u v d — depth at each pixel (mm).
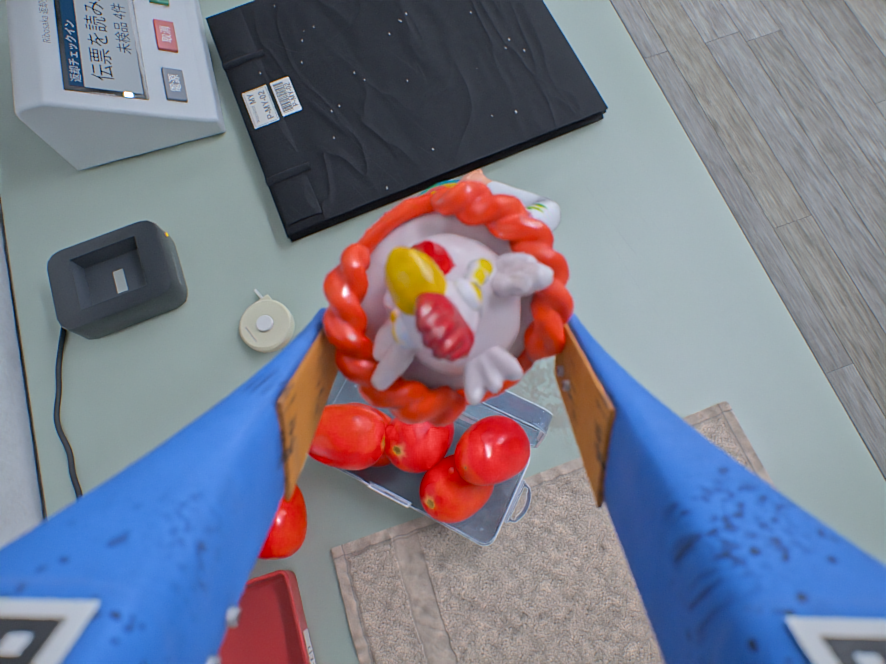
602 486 111
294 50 665
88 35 608
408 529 531
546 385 568
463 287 109
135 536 70
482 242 144
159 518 73
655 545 84
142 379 588
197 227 635
